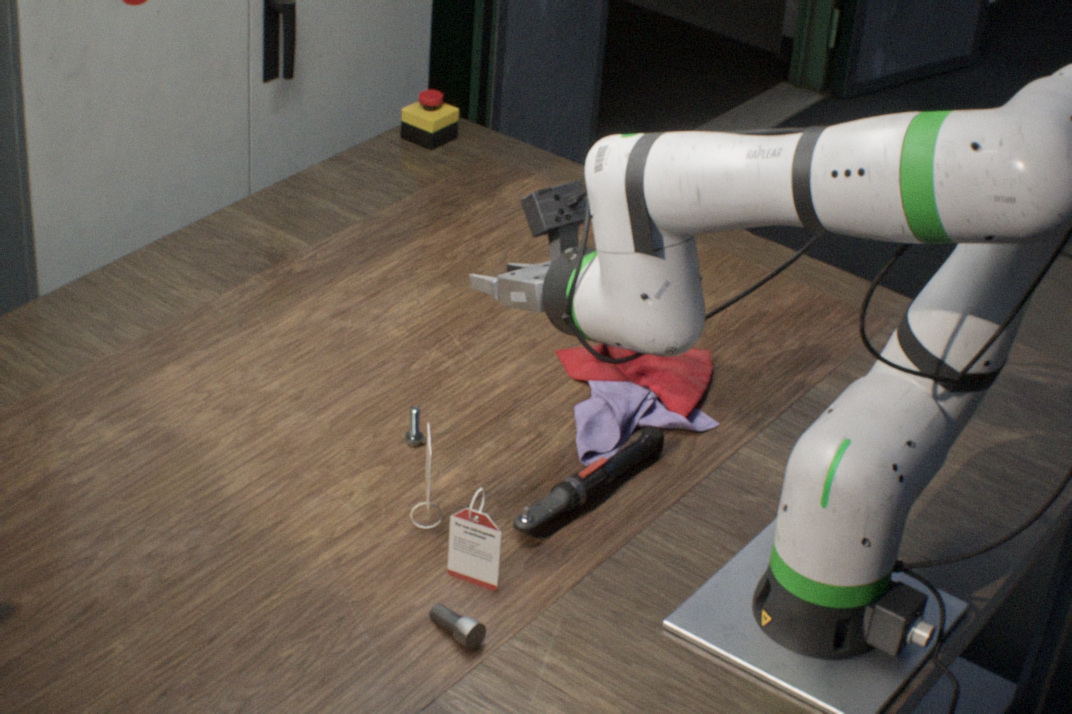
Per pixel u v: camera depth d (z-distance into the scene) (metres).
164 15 2.496
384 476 2.097
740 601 1.933
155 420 2.159
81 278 2.434
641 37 5.440
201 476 2.070
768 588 1.906
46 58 2.344
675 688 1.822
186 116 2.618
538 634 1.880
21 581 1.882
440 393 2.255
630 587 1.957
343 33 2.839
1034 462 2.216
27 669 1.766
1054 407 2.330
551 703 1.791
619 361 1.904
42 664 1.775
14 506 1.992
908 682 1.850
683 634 1.886
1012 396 2.346
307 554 1.964
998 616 3.195
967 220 1.554
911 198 1.574
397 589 1.925
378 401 2.229
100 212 2.548
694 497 2.107
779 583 1.864
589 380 2.284
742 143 1.712
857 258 4.325
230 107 2.690
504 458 2.146
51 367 2.241
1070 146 1.511
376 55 2.931
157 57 2.518
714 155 1.715
